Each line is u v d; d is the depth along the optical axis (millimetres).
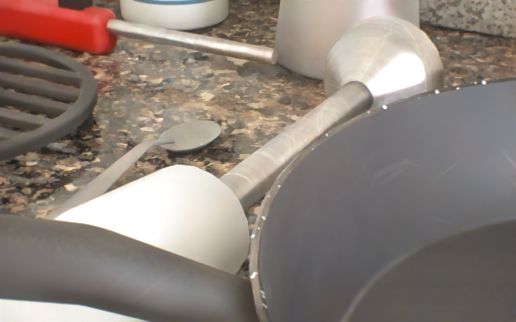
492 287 271
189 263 198
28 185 439
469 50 624
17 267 186
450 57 611
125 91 549
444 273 277
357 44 465
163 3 642
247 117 516
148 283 191
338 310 253
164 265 193
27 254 186
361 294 266
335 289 254
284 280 220
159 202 303
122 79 567
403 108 286
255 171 368
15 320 246
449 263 282
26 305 251
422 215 291
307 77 574
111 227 284
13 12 618
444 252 288
